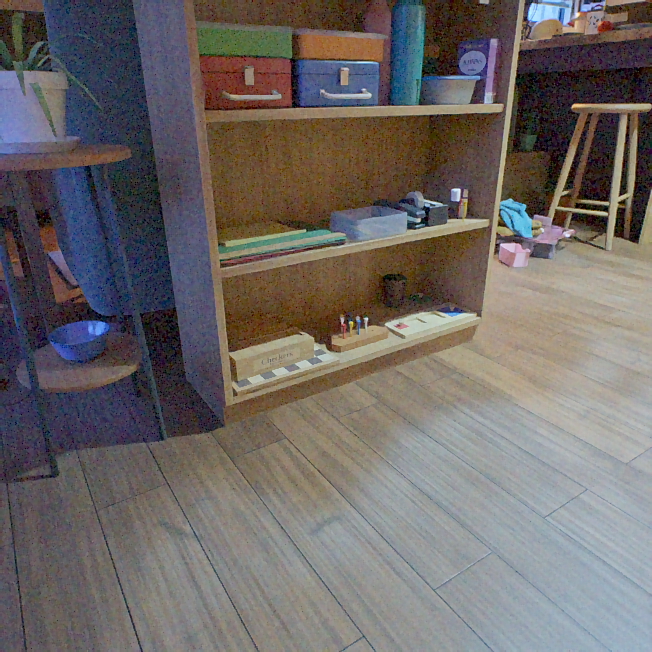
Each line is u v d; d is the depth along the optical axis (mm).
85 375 975
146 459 1031
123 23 1040
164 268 1316
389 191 1471
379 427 1122
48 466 1014
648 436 1082
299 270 1394
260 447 1062
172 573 782
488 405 1197
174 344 1515
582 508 895
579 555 804
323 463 1014
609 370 1343
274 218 1300
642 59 2279
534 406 1191
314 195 1341
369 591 750
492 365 1375
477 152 1349
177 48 853
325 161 1325
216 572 783
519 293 1874
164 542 837
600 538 834
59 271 2178
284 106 1018
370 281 1547
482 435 1091
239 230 1178
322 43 1030
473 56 1222
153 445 1072
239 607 728
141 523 875
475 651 667
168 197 1090
